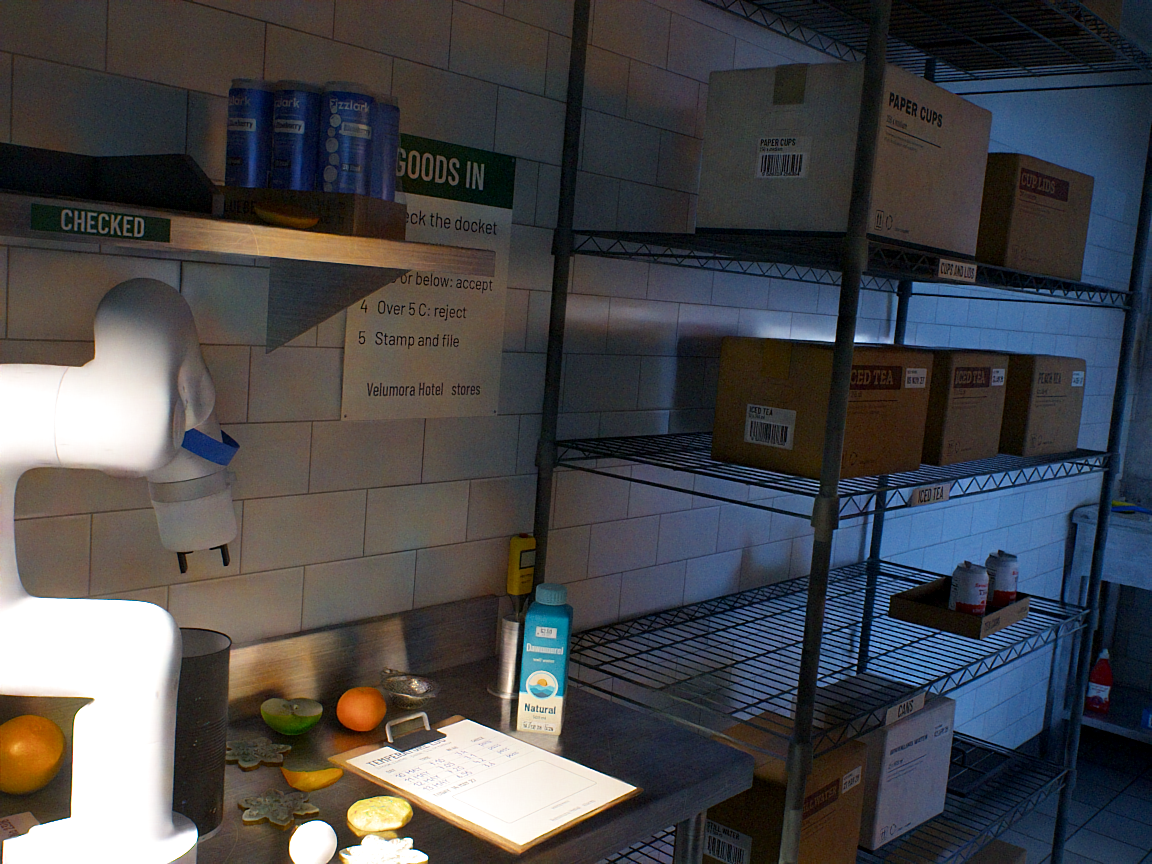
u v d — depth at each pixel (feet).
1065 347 12.154
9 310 4.052
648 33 6.417
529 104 5.807
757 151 5.352
